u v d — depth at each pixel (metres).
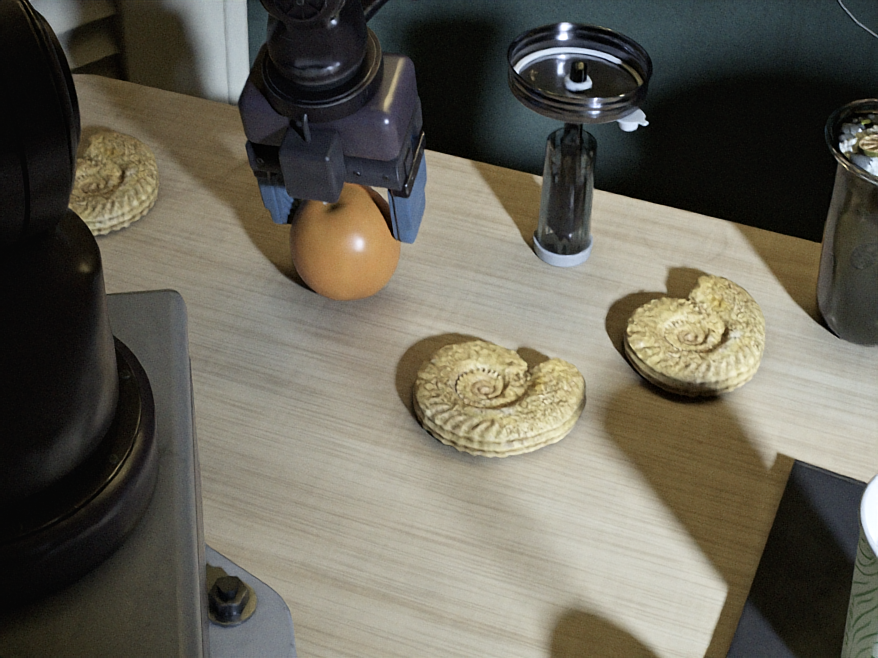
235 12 1.248
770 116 1.682
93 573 0.499
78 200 0.954
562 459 0.811
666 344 0.865
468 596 0.734
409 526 0.768
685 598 0.737
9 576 0.476
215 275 0.925
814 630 0.711
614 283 0.934
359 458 0.806
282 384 0.849
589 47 0.921
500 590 0.737
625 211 0.996
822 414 0.847
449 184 1.013
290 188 0.821
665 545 0.765
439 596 0.733
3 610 0.484
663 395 0.854
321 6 0.741
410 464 0.804
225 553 0.749
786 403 0.853
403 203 0.852
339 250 0.866
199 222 0.968
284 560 0.747
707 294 0.898
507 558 0.754
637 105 0.867
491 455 0.806
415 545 0.758
